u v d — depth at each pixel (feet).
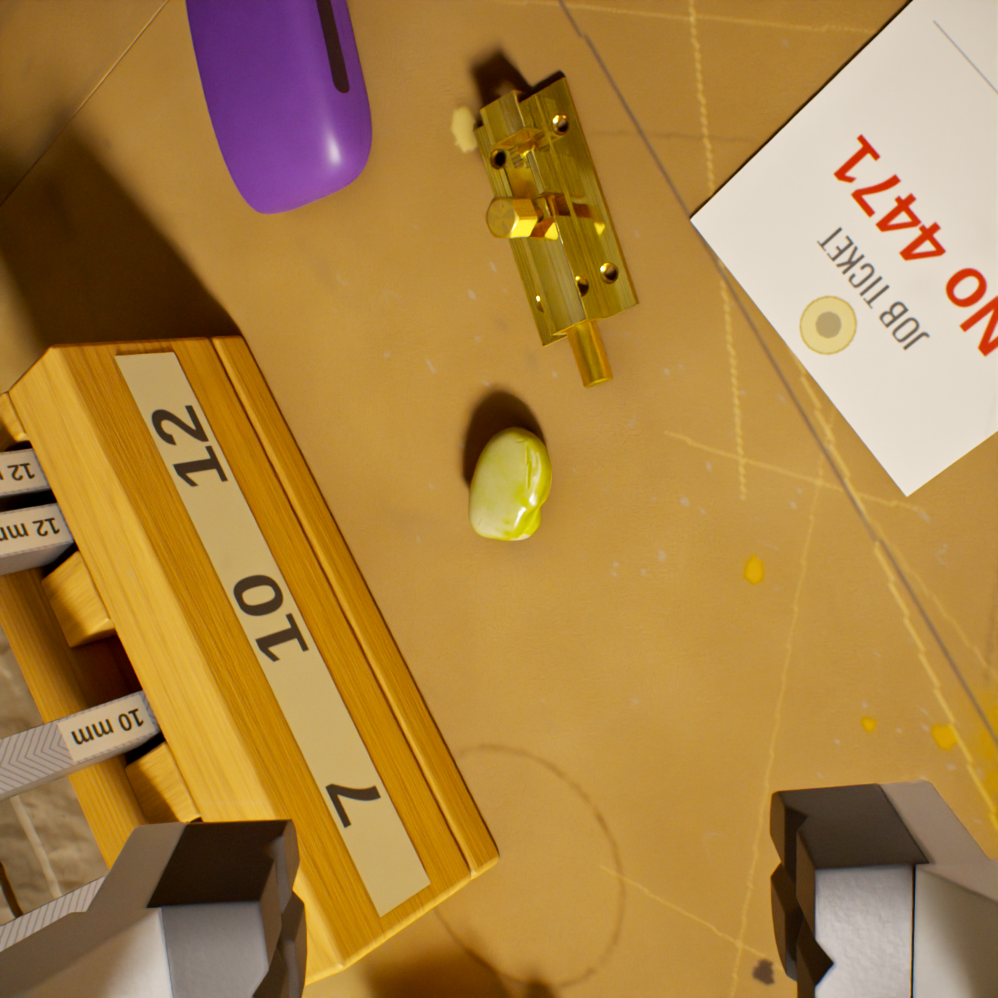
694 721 0.874
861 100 0.750
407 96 0.937
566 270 0.843
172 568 0.883
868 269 0.762
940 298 0.740
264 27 0.923
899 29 0.733
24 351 1.235
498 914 0.996
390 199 0.959
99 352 0.932
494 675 0.966
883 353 0.763
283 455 1.024
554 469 0.910
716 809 0.874
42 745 0.836
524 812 0.967
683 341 0.839
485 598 0.960
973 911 0.316
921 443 0.758
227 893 0.338
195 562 0.901
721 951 0.887
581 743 0.929
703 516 0.849
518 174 0.874
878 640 0.792
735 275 0.810
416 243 0.951
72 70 1.140
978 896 0.314
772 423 0.812
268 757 0.863
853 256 0.766
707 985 0.897
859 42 0.749
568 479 0.904
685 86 0.814
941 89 0.724
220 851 0.361
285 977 0.360
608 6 0.836
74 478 0.907
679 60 0.814
